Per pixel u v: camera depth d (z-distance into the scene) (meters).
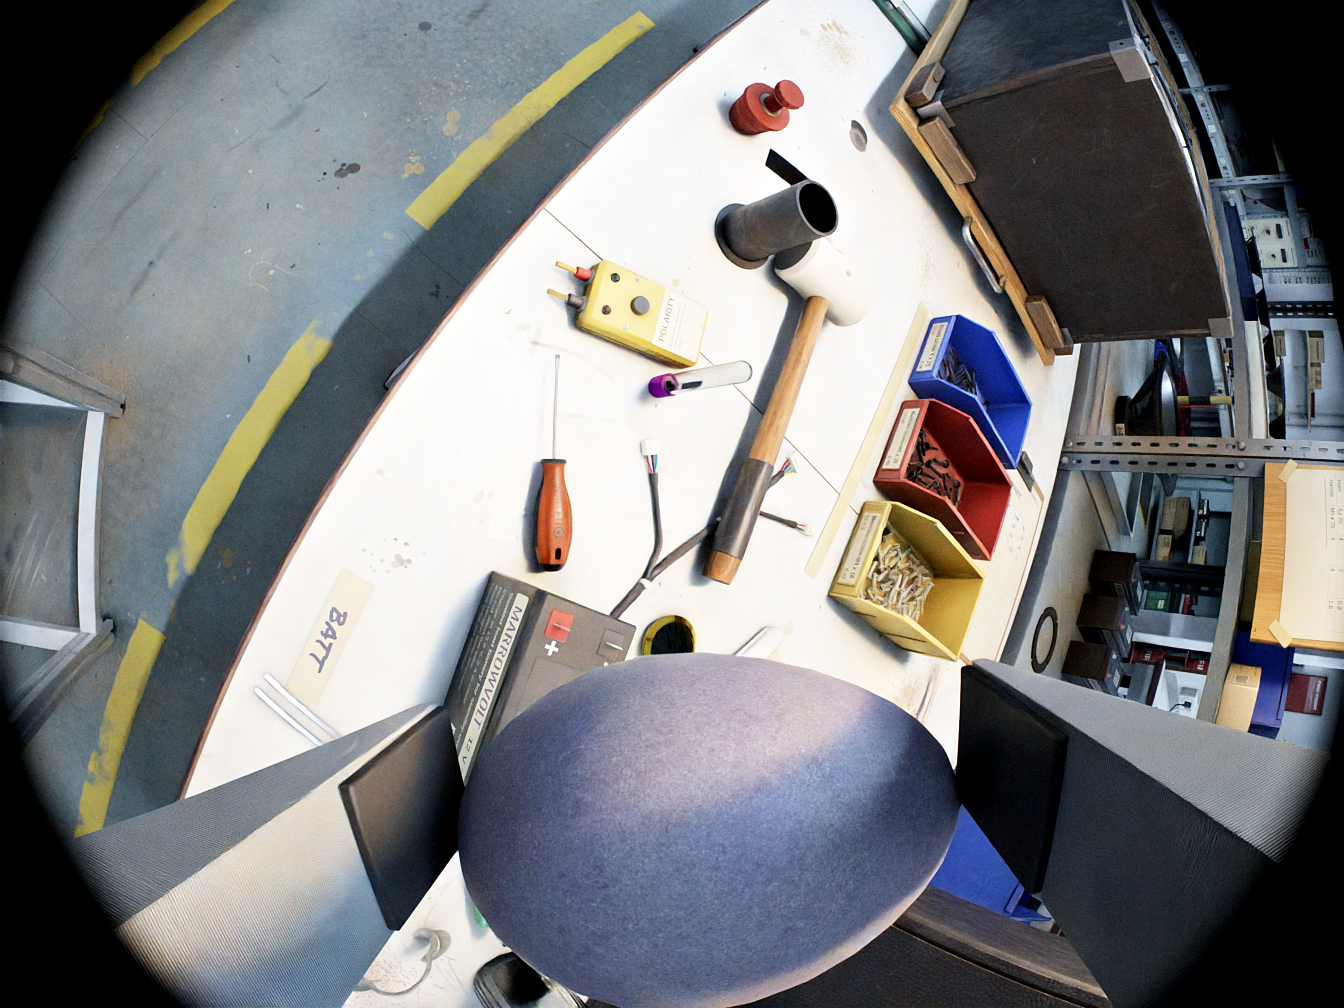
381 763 0.070
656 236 0.482
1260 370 0.744
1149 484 4.143
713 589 0.532
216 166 0.830
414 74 1.036
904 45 0.695
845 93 0.614
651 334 0.457
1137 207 0.511
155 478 0.840
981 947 0.299
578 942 0.063
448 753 0.091
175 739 0.854
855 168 0.621
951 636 0.654
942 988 0.296
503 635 0.368
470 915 0.413
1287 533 0.558
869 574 0.626
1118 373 1.136
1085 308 0.693
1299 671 2.734
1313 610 0.479
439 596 0.403
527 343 0.429
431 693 0.400
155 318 0.810
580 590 0.462
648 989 0.062
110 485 0.782
